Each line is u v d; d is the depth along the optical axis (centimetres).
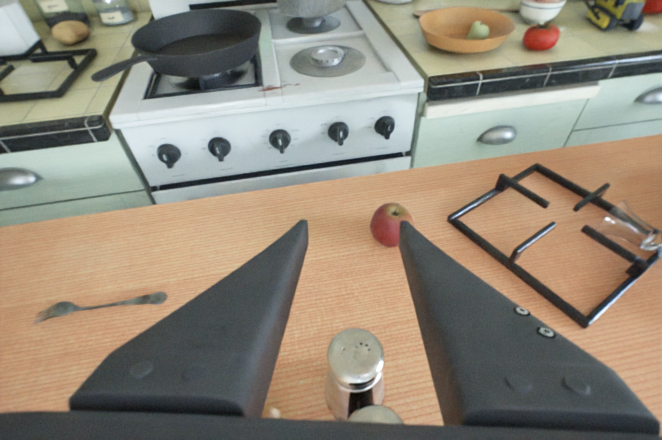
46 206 80.6
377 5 106.3
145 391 7.3
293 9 91.0
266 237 55.1
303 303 47.0
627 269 46.9
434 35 77.1
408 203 59.2
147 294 48.7
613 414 6.8
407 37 88.8
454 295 10.6
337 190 61.9
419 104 81.6
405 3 106.7
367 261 51.4
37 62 76.9
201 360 8.1
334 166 86.6
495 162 65.9
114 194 81.9
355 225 56.2
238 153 79.4
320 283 49.1
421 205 58.8
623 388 7.3
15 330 45.6
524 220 55.9
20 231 57.5
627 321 44.1
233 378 7.6
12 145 65.9
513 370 7.7
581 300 46.2
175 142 74.7
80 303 48.0
